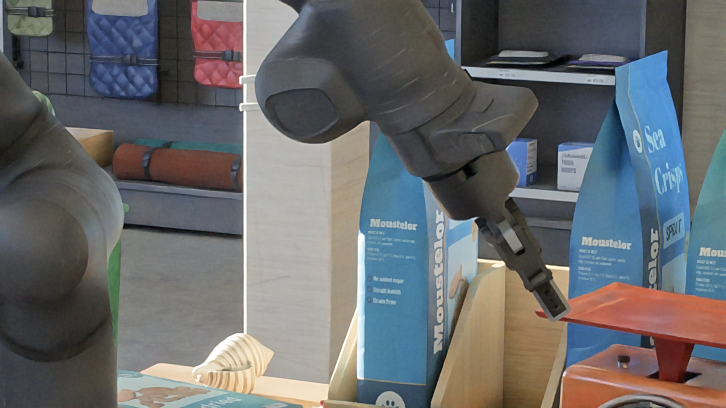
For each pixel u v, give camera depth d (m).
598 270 2.300
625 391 1.988
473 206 1.848
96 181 1.971
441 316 2.420
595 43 7.047
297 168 3.554
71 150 1.981
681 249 2.393
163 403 2.308
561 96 7.125
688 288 2.266
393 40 1.781
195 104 7.629
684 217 2.404
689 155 7.010
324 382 3.599
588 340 2.317
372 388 2.425
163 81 7.731
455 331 2.438
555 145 7.161
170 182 7.322
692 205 7.033
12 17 7.697
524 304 2.555
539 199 6.761
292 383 2.743
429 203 2.373
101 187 1.970
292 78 1.828
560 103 7.130
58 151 1.970
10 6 7.690
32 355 1.919
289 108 1.845
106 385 1.967
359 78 1.804
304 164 3.548
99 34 7.549
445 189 1.847
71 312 1.898
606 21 7.019
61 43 7.879
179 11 7.658
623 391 1.989
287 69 1.834
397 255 2.387
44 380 1.934
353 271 3.648
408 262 2.384
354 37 1.782
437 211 2.392
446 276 2.428
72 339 1.921
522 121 1.799
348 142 3.585
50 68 7.916
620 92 2.274
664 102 2.401
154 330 5.955
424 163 1.830
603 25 7.026
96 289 1.908
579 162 6.706
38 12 7.636
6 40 7.923
